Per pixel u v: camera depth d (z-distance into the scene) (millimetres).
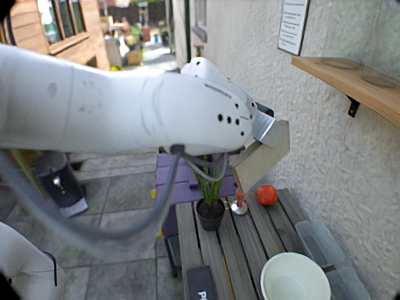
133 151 2424
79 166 2299
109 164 2235
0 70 118
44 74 142
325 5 530
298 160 779
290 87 776
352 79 345
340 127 552
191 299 486
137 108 180
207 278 530
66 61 167
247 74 1195
